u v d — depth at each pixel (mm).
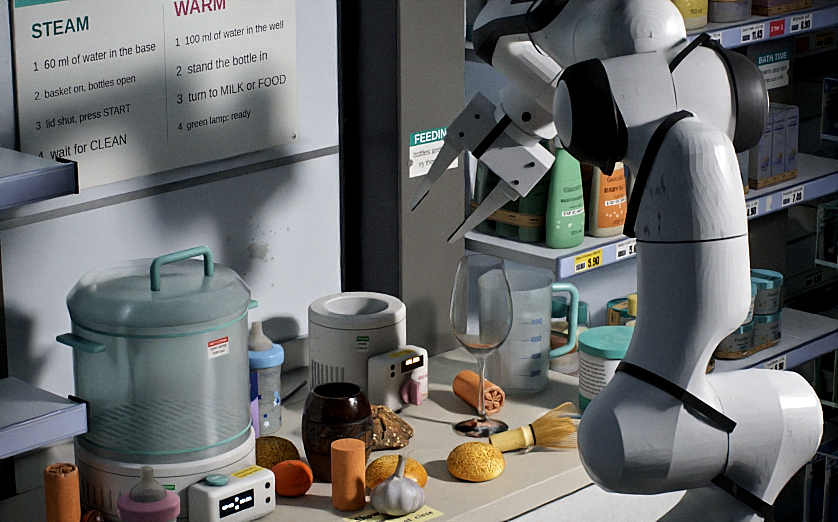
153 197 2743
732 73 2091
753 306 3414
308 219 2957
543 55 2456
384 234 2975
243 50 2802
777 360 3433
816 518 3840
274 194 2900
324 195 2971
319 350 2811
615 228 3083
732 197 2013
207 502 2383
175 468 2401
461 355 3037
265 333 2935
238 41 2792
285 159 2902
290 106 2883
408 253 2965
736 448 2028
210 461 2418
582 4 2276
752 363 3401
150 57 2688
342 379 2800
